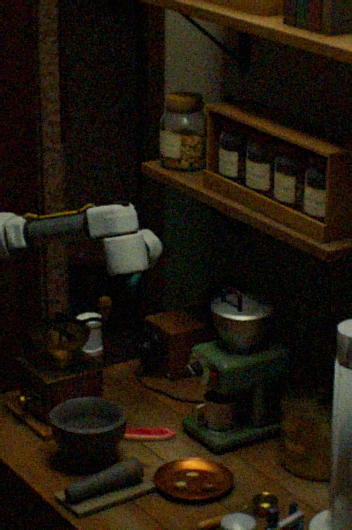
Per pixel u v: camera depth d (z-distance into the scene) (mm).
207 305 3107
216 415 2769
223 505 2577
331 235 2515
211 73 3067
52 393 2805
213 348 2768
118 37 4896
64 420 2736
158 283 3403
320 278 2869
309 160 2529
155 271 3404
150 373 3095
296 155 2576
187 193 2837
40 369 2839
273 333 3047
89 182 5009
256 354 2744
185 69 3151
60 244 4309
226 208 2727
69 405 2740
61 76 4166
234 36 2969
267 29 2477
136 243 2641
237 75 2986
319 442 2628
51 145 4206
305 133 2573
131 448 2776
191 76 3136
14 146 4147
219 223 3147
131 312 5286
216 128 2786
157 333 3064
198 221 3220
